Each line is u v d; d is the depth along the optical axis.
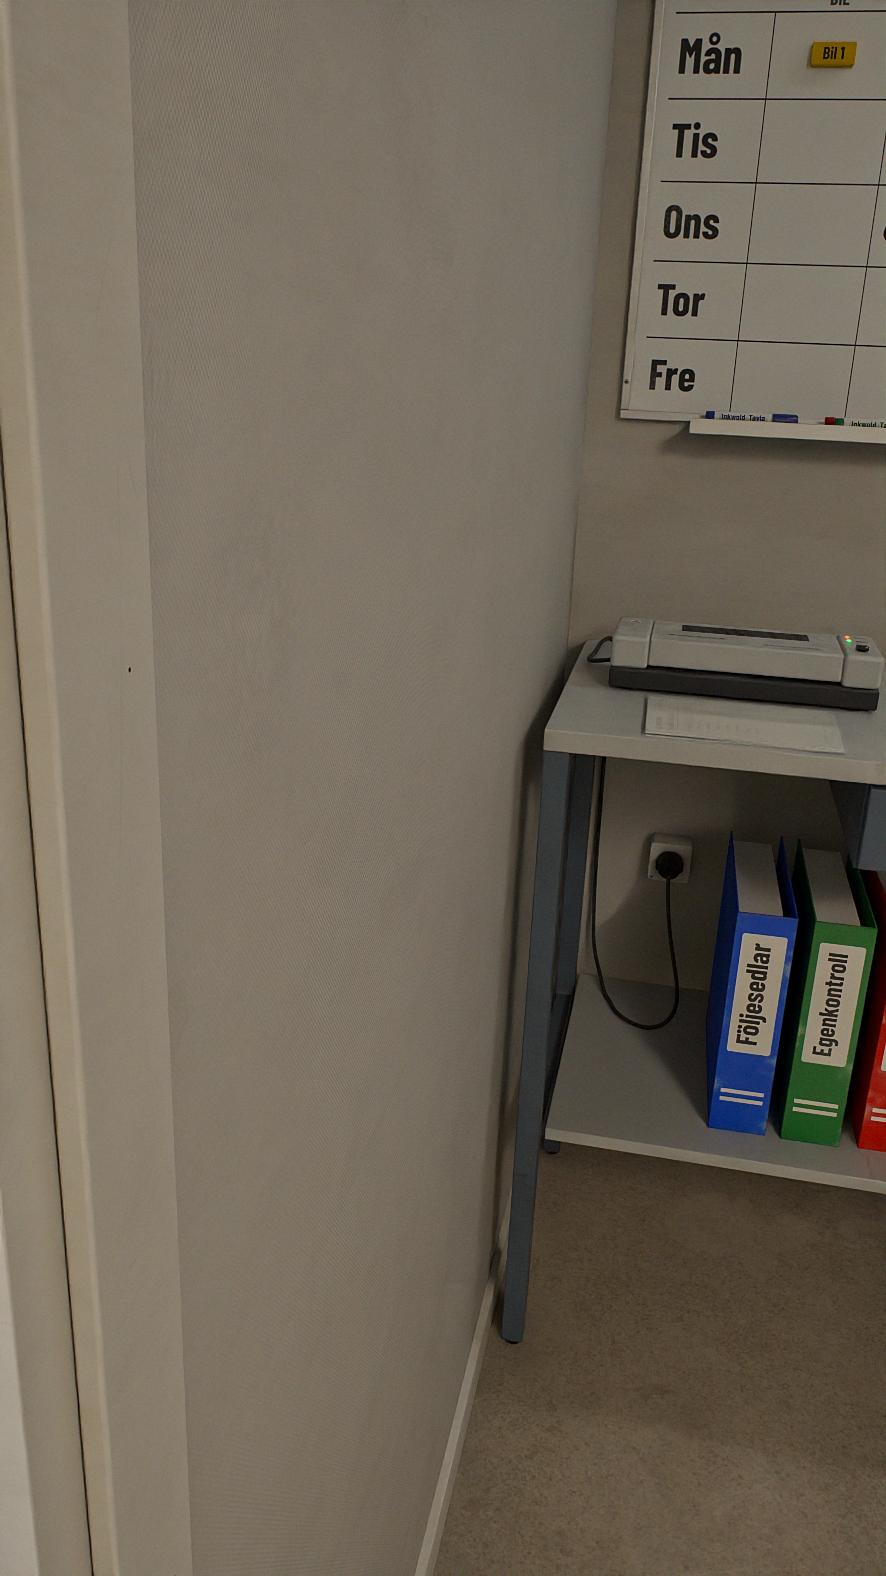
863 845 1.330
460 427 0.864
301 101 0.482
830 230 1.583
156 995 0.407
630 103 1.594
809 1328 1.724
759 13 1.521
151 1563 0.461
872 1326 1.733
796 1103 1.561
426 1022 0.992
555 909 1.443
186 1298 0.502
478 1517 1.422
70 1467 0.408
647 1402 1.590
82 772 0.338
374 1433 0.963
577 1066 1.728
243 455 0.463
